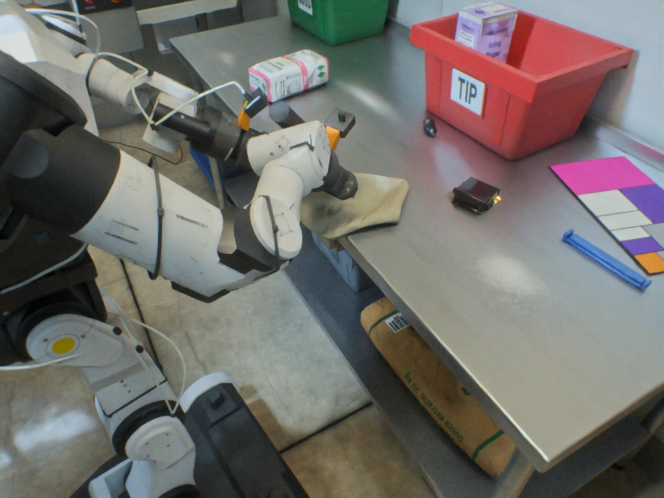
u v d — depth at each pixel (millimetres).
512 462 800
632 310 824
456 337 794
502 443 1230
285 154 709
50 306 698
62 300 711
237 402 1492
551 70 1237
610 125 1188
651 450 1453
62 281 678
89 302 751
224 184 2243
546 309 830
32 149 375
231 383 1564
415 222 1006
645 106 1119
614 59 1056
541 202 1042
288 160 693
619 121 1186
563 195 1057
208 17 2524
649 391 715
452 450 1316
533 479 1255
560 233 969
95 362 765
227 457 1379
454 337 794
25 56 460
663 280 871
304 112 1364
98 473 1378
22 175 375
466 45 1216
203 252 483
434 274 897
